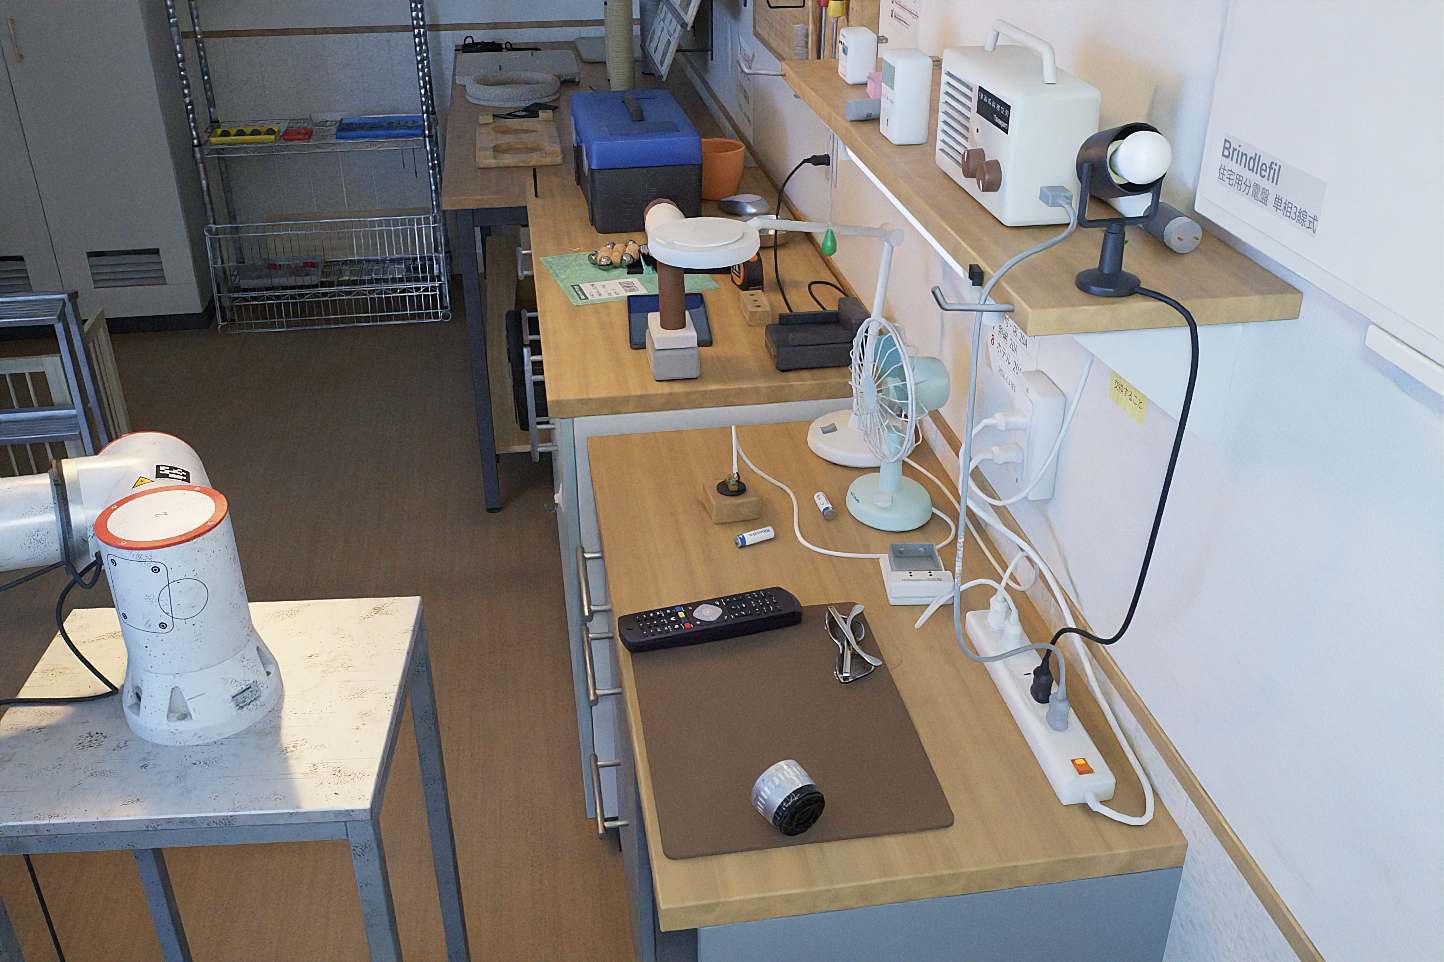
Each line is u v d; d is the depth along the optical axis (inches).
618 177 95.43
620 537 63.32
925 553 60.81
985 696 52.54
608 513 65.34
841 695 52.33
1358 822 35.76
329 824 47.37
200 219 170.79
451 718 101.23
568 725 100.48
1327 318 35.35
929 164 47.85
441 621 112.64
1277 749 39.52
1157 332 39.23
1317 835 37.77
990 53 44.18
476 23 173.40
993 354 60.90
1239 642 41.21
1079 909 46.19
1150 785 47.97
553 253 93.74
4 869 87.48
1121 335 39.08
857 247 84.05
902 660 54.65
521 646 109.45
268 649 52.86
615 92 106.53
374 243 182.05
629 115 99.96
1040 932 46.43
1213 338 39.63
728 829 45.78
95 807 47.03
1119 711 50.23
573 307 84.48
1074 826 46.13
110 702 52.28
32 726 50.98
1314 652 37.19
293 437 143.30
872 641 55.53
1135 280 36.33
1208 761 43.79
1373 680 34.61
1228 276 37.45
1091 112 39.62
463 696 103.61
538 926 83.16
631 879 74.47
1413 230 24.85
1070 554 53.92
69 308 118.75
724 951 44.34
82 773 48.61
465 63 157.71
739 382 74.27
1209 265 38.27
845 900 44.11
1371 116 25.80
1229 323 36.39
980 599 58.61
